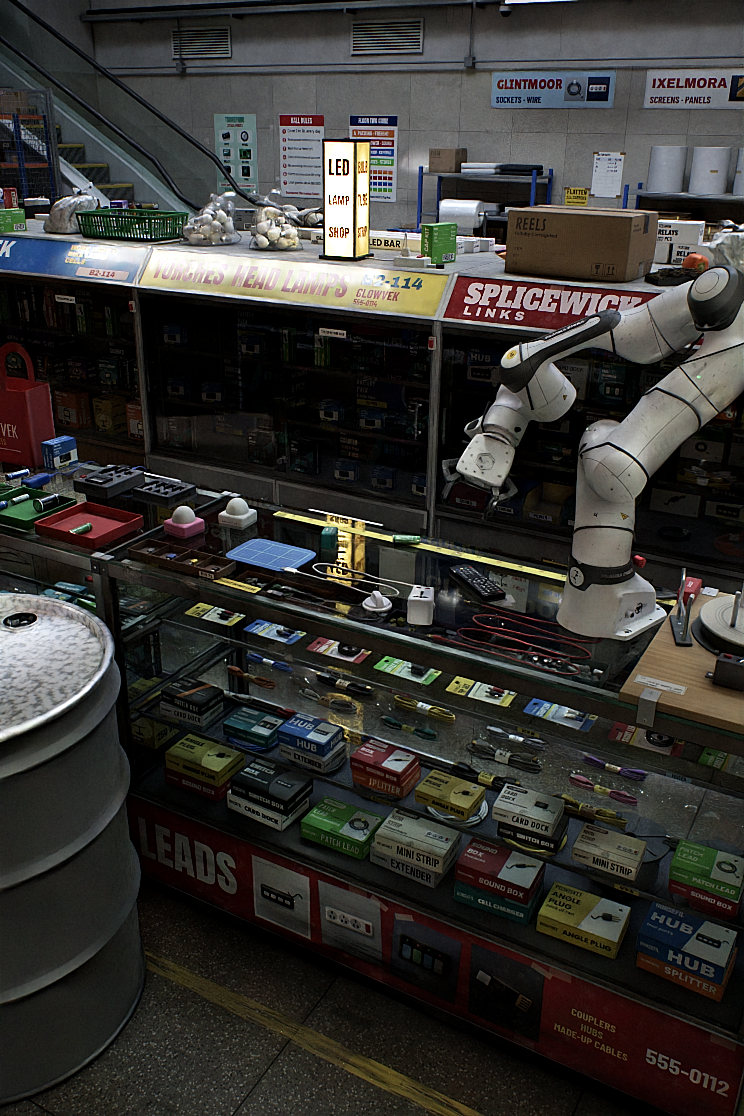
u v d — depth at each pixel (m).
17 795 1.780
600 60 9.559
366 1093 2.051
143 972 2.317
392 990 2.265
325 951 2.286
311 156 11.478
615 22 9.436
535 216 3.173
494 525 3.395
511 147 10.323
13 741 1.739
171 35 11.815
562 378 1.978
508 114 10.222
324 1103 2.029
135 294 3.821
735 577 3.042
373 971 2.228
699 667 1.750
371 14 10.565
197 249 3.777
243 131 11.803
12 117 9.749
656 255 3.571
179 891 2.539
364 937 2.203
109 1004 2.127
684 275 3.050
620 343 1.867
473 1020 2.122
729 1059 1.822
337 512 3.685
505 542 3.422
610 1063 1.971
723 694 1.668
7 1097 2.016
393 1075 2.089
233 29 11.415
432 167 10.325
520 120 10.184
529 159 10.275
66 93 10.106
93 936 2.026
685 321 1.815
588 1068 2.005
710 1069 1.852
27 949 1.906
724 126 9.287
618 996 1.901
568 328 1.905
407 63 10.487
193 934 2.447
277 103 11.465
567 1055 2.021
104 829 1.967
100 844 1.992
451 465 2.040
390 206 11.217
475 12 10.034
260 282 3.579
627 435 1.725
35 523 2.315
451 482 2.010
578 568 1.868
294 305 3.486
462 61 10.197
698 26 9.109
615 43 9.499
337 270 3.464
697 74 9.242
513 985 2.028
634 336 1.854
